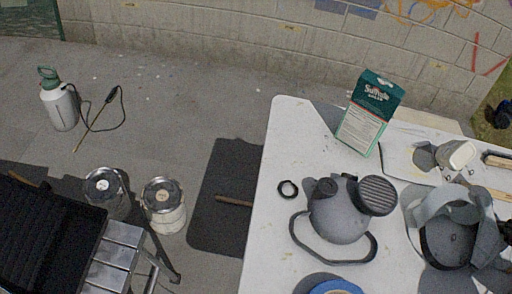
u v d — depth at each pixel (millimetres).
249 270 464
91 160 1422
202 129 1650
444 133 747
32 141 1439
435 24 1592
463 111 2006
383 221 550
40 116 1563
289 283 456
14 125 1490
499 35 1510
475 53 1653
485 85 1801
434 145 710
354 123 619
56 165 1369
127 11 1855
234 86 1923
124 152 1482
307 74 2034
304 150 645
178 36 1958
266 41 1898
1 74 1770
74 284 602
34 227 644
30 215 659
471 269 488
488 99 2330
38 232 640
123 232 714
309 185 587
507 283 463
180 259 1170
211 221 1302
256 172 1505
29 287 547
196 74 1961
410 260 498
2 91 1659
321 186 519
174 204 1129
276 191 569
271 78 2026
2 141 1403
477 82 1802
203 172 1467
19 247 597
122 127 1589
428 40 1679
